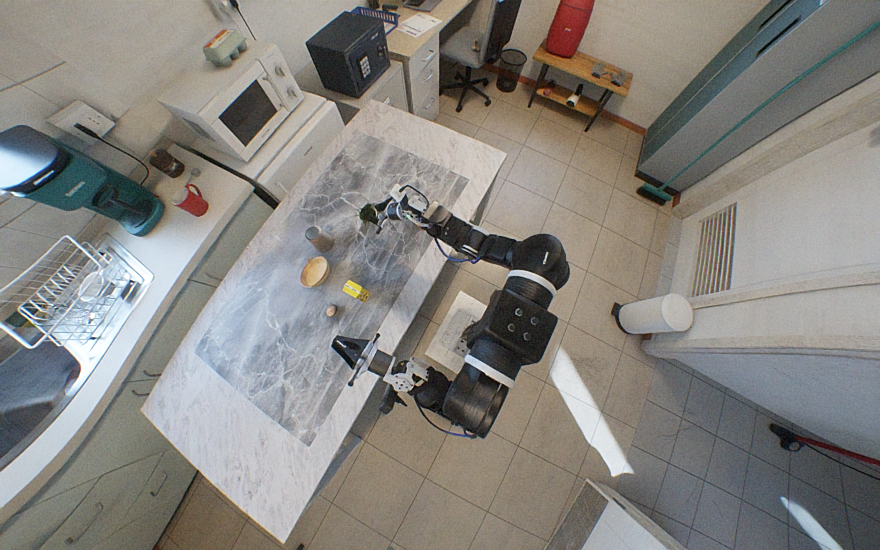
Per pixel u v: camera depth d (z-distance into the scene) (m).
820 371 0.840
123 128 0.759
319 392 0.755
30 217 0.662
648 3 1.300
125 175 0.828
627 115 2.000
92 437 0.677
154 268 0.769
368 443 1.410
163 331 0.799
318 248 0.856
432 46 1.445
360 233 0.905
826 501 1.263
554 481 1.344
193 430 0.714
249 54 0.780
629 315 1.478
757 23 1.083
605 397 1.472
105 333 0.707
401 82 1.399
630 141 2.044
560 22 1.491
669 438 1.391
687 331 1.257
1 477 0.587
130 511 0.915
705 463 1.338
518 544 1.250
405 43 1.320
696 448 1.366
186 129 0.964
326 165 0.995
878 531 1.233
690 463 1.343
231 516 1.272
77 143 0.678
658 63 1.547
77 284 0.724
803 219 0.946
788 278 0.919
